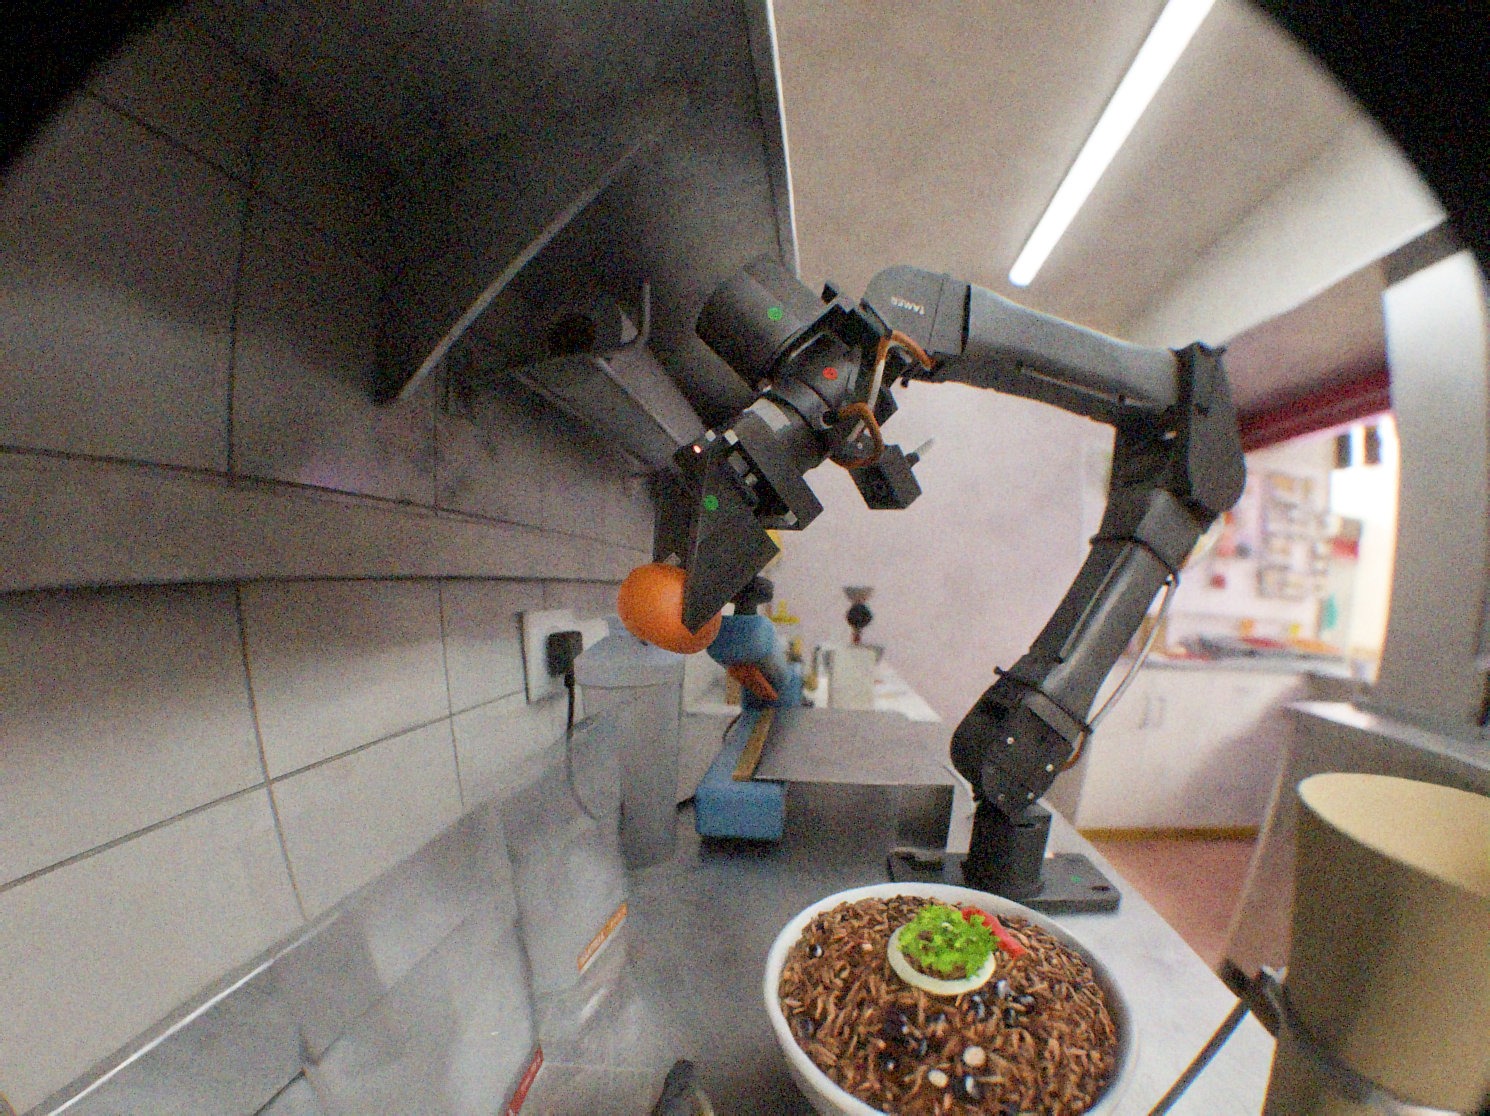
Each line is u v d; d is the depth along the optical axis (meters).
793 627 2.470
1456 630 0.632
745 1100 0.208
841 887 0.393
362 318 0.234
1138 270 1.378
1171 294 1.403
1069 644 0.317
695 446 0.264
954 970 0.181
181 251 0.131
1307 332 0.977
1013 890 0.341
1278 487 1.705
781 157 0.219
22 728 0.106
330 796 0.247
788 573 2.423
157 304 0.129
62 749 0.120
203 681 0.176
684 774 0.662
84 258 0.098
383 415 0.265
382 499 0.274
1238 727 1.795
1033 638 2.228
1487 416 0.490
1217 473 0.263
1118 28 0.558
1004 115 0.879
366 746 0.274
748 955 0.316
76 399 0.111
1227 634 1.940
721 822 0.460
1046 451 2.040
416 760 0.317
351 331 0.229
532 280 0.363
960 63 0.754
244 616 0.195
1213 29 0.475
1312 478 1.655
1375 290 0.697
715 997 0.279
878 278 0.273
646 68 0.174
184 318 0.142
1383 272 0.631
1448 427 0.587
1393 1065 0.058
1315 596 1.754
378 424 0.262
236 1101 0.159
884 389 0.295
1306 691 1.678
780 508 0.283
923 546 2.262
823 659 1.340
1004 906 0.254
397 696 0.299
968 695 2.351
